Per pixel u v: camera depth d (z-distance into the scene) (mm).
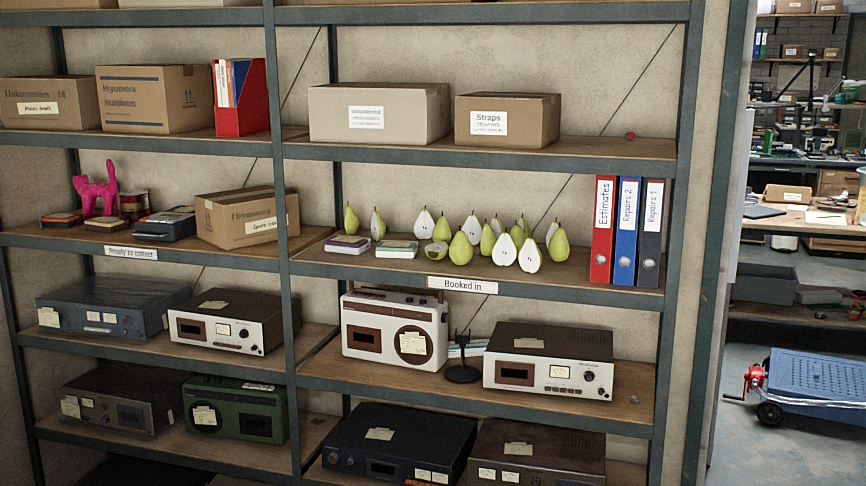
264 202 2244
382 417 2447
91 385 2614
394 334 2213
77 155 2711
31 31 2504
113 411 2542
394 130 1952
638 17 1656
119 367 2757
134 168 2658
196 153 2100
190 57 2471
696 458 2291
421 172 2330
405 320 2185
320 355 2320
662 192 1788
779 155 6297
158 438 2518
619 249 1857
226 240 2182
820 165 6075
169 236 2279
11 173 2472
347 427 2385
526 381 2036
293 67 2368
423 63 2236
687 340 2214
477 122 1912
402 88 1920
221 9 1959
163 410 2554
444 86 2082
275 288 2611
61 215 2497
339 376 2175
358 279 2048
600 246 1869
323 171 2433
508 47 2147
